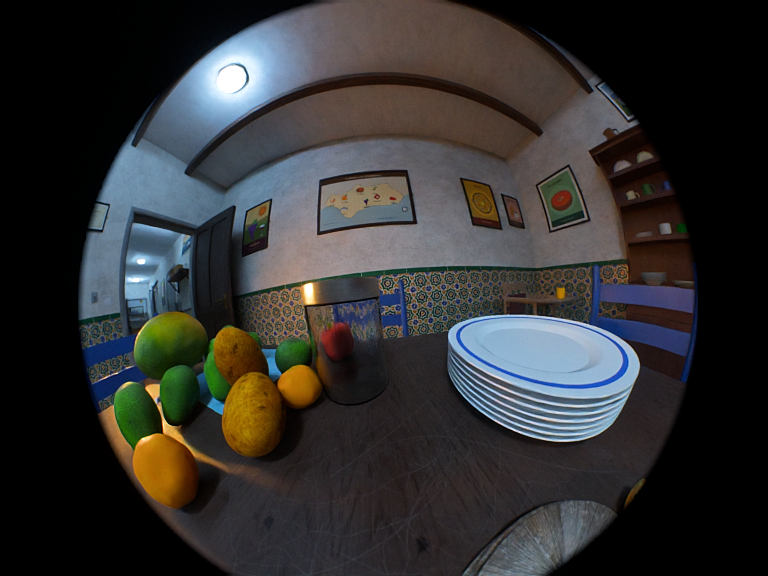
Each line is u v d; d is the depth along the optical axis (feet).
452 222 3.667
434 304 3.883
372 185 3.403
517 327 0.615
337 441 0.290
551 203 2.355
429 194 3.534
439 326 3.962
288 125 1.794
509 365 0.292
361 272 3.675
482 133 2.457
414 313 3.883
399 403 0.455
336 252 3.629
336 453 0.249
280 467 0.165
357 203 3.459
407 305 3.850
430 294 3.846
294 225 3.446
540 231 3.295
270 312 3.673
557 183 1.745
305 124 2.020
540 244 3.471
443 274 3.801
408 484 0.165
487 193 3.539
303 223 3.460
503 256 3.855
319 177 3.278
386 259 3.719
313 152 3.085
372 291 0.485
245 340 0.393
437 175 3.448
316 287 0.396
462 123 2.274
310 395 0.405
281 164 3.040
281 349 0.524
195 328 0.348
